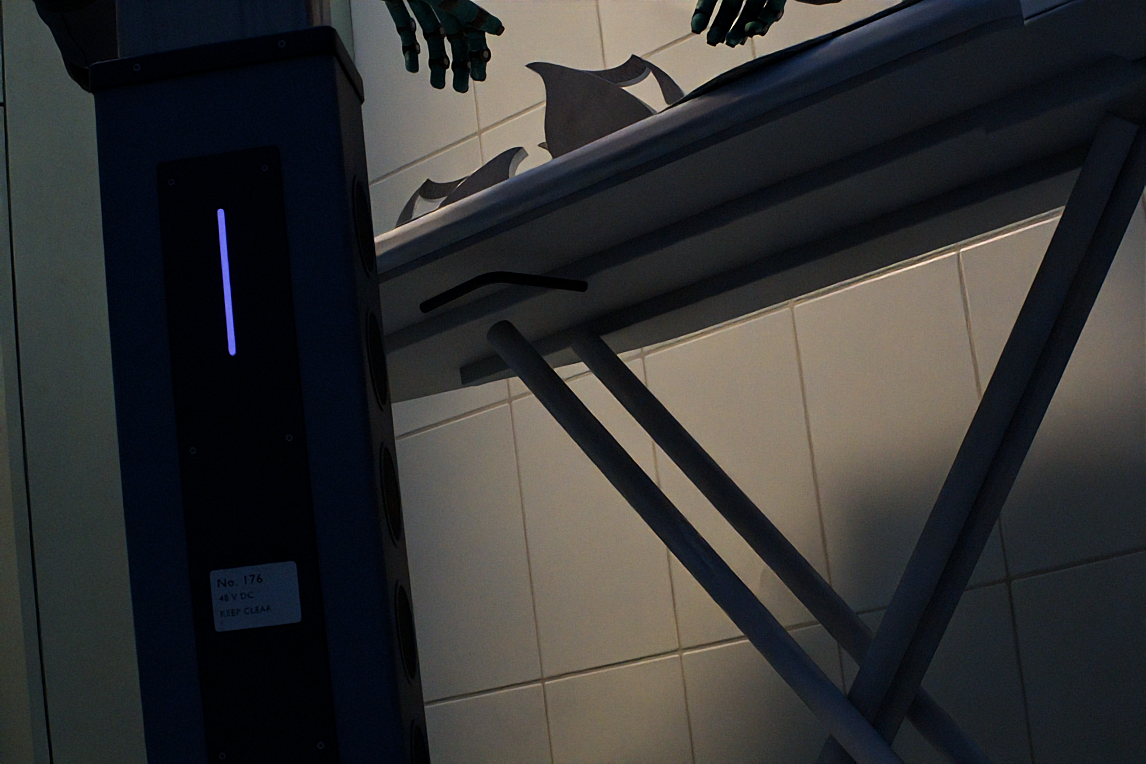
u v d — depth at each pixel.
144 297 1.228
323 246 1.225
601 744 2.353
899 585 1.642
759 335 2.233
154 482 1.208
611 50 2.402
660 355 2.326
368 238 1.290
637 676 2.323
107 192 1.242
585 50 2.430
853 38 1.465
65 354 2.337
